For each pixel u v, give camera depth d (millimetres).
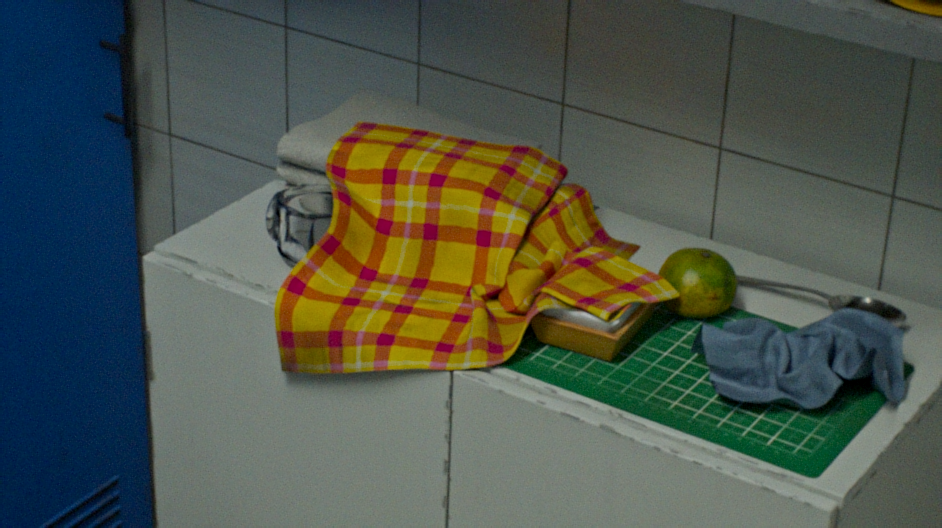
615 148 2153
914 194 1967
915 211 1973
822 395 1772
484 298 1947
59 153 2420
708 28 2027
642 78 2098
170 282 2023
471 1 2187
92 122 2456
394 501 1959
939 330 1938
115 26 2441
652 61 2082
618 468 1773
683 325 1925
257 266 2015
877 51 1928
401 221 2020
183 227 2603
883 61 1929
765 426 1762
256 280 1987
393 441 1927
